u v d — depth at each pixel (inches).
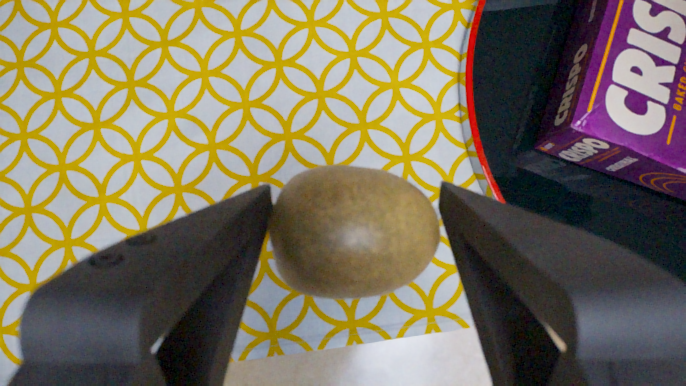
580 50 12.45
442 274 13.46
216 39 14.16
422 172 13.78
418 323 13.30
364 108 13.97
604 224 13.49
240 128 13.87
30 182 13.63
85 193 13.62
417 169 13.78
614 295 2.84
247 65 14.08
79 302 2.86
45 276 13.34
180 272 3.34
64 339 2.81
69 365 2.82
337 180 5.02
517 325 4.33
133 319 2.81
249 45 14.15
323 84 14.04
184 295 3.43
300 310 13.31
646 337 2.77
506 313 4.42
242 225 4.68
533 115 13.82
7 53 14.06
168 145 13.79
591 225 13.48
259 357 13.16
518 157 13.68
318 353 13.22
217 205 4.74
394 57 14.15
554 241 3.65
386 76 14.08
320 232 4.68
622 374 2.72
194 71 14.05
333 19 14.26
